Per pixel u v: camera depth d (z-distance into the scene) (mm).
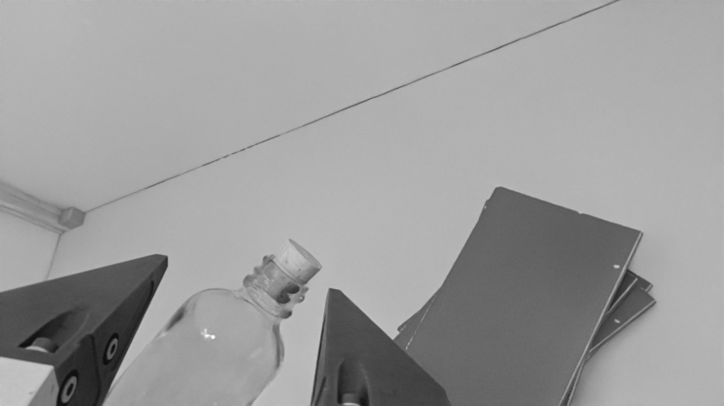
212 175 720
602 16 527
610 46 505
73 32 521
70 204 816
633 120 457
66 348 102
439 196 519
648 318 378
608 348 382
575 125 483
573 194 452
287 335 528
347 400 107
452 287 381
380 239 529
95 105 618
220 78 591
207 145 701
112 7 498
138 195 788
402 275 496
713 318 359
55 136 665
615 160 448
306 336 516
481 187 500
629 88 474
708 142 417
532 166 484
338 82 608
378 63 585
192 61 565
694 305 368
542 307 342
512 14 535
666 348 364
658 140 438
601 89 487
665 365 360
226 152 718
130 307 132
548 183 468
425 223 512
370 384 115
